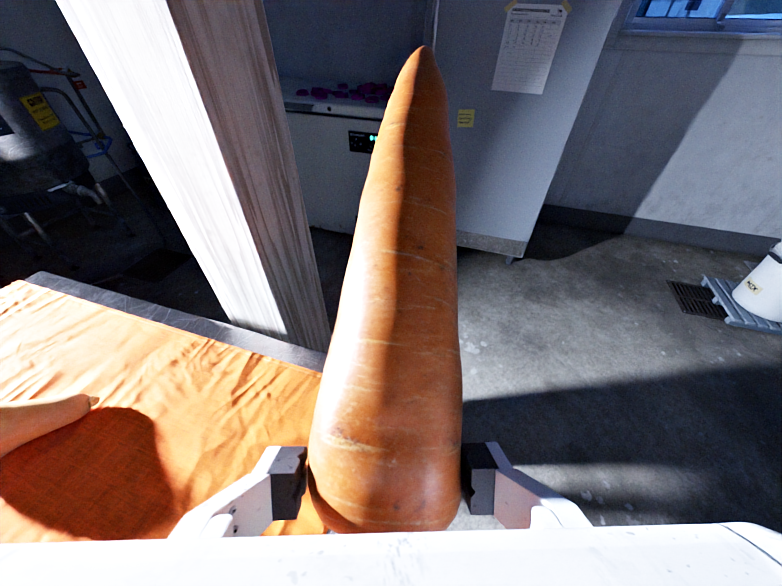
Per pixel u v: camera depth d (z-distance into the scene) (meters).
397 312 0.108
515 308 1.715
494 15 1.183
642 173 2.002
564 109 1.307
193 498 0.289
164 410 0.351
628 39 1.621
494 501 0.105
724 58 1.569
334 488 0.094
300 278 0.576
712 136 1.779
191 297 1.750
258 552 0.066
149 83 0.318
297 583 0.059
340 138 1.725
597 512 1.024
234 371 0.389
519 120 1.383
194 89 0.307
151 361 0.399
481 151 1.518
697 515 1.021
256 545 0.068
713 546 0.067
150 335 0.430
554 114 1.329
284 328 0.567
